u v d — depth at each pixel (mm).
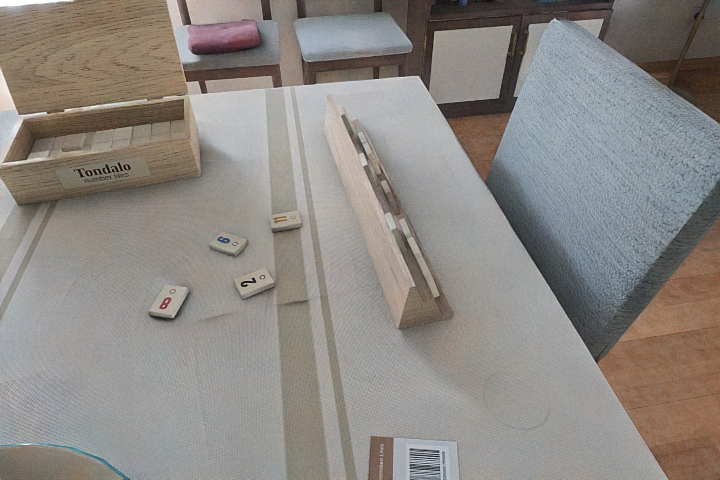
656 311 1459
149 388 441
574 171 602
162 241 588
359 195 595
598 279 557
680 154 453
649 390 1266
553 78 644
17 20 652
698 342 1375
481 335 480
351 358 462
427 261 538
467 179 677
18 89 683
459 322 492
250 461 391
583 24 2096
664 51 2643
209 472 385
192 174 682
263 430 410
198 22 2141
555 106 638
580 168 590
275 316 501
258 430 410
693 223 453
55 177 630
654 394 1257
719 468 1117
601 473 381
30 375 452
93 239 592
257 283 525
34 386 443
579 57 599
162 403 429
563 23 648
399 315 478
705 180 433
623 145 520
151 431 410
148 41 701
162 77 724
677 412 1220
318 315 501
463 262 556
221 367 456
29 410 426
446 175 684
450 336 480
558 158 635
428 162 709
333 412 421
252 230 601
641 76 521
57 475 329
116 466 389
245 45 1765
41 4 652
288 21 2204
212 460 392
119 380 447
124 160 641
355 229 601
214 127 792
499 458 391
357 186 602
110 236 596
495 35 2061
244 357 464
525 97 712
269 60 1781
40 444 321
